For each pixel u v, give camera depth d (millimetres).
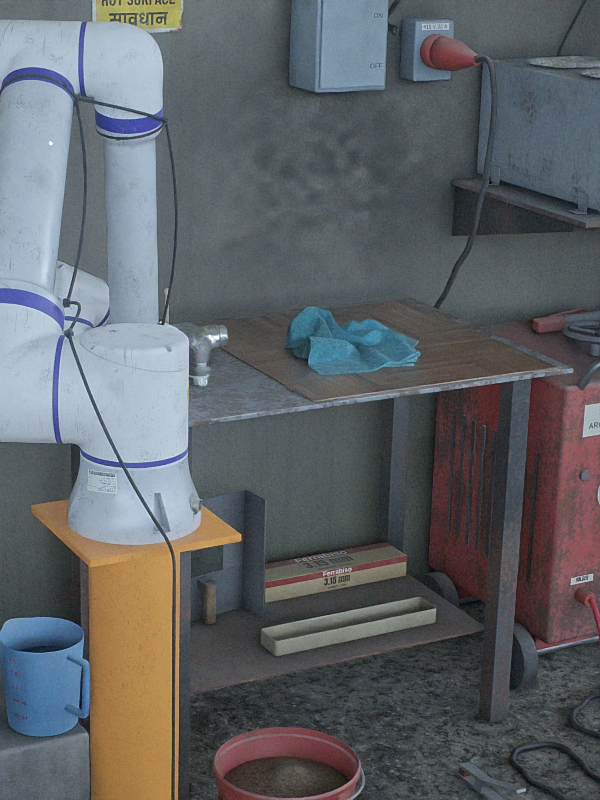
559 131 3783
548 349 3994
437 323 3860
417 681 4013
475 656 4143
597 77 3714
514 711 3887
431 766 3647
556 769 3648
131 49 2856
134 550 2564
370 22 3705
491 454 3996
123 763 2729
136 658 2674
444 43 3797
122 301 3111
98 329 2620
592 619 3942
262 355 3588
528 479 3885
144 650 2673
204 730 3767
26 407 2544
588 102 3685
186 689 3430
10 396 2540
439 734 3778
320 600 3917
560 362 3898
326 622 3763
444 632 3777
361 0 3681
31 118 2778
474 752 3708
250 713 3846
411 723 3822
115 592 2645
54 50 2849
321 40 3665
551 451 3797
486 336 3771
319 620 3753
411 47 3862
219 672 3569
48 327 2614
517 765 3637
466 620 3838
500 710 3838
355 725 3807
